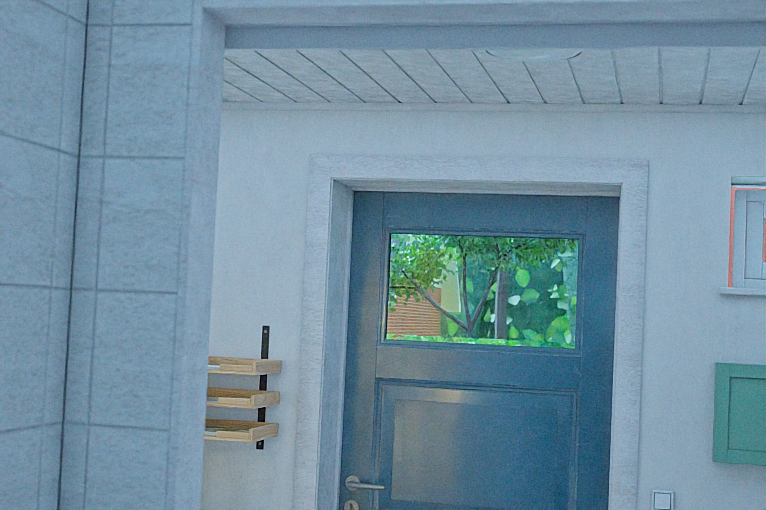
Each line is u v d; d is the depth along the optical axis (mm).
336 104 4104
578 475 4107
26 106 1695
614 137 3908
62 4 1785
